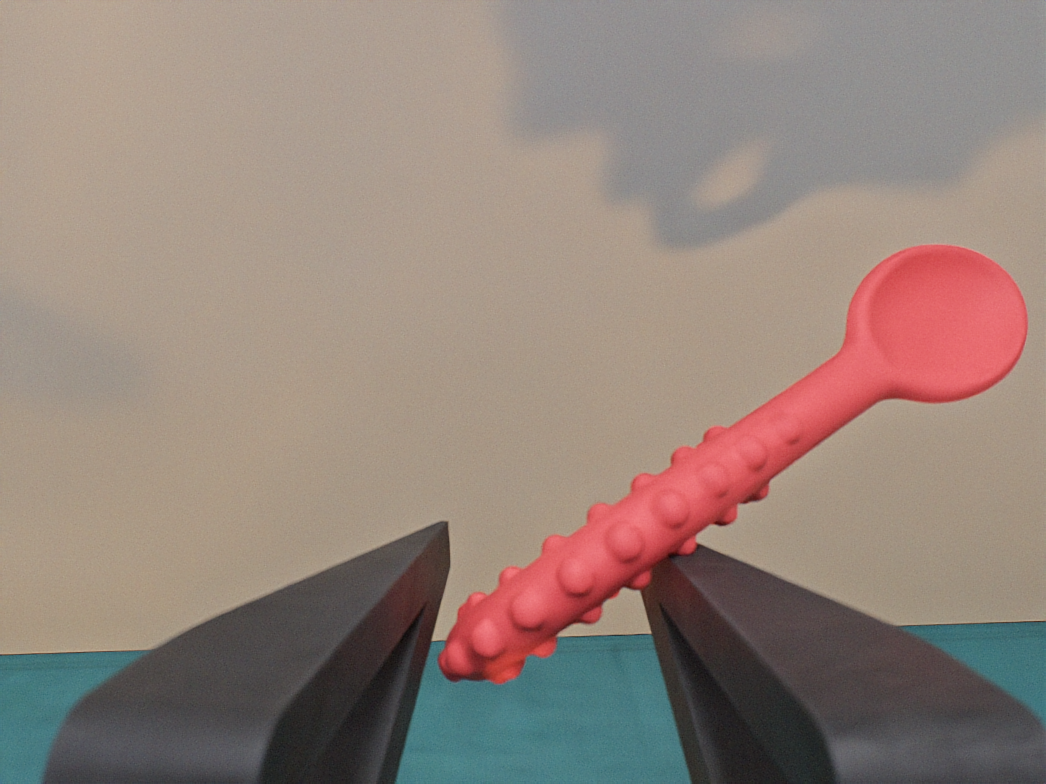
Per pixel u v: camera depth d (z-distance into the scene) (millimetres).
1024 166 240
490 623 114
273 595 101
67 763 68
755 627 89
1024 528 358
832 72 220
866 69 219
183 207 244
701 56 216
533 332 279
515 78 220
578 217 249
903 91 224
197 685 75
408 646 120
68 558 362
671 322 277
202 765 67
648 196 244
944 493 341
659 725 376
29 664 412
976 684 73
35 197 241
